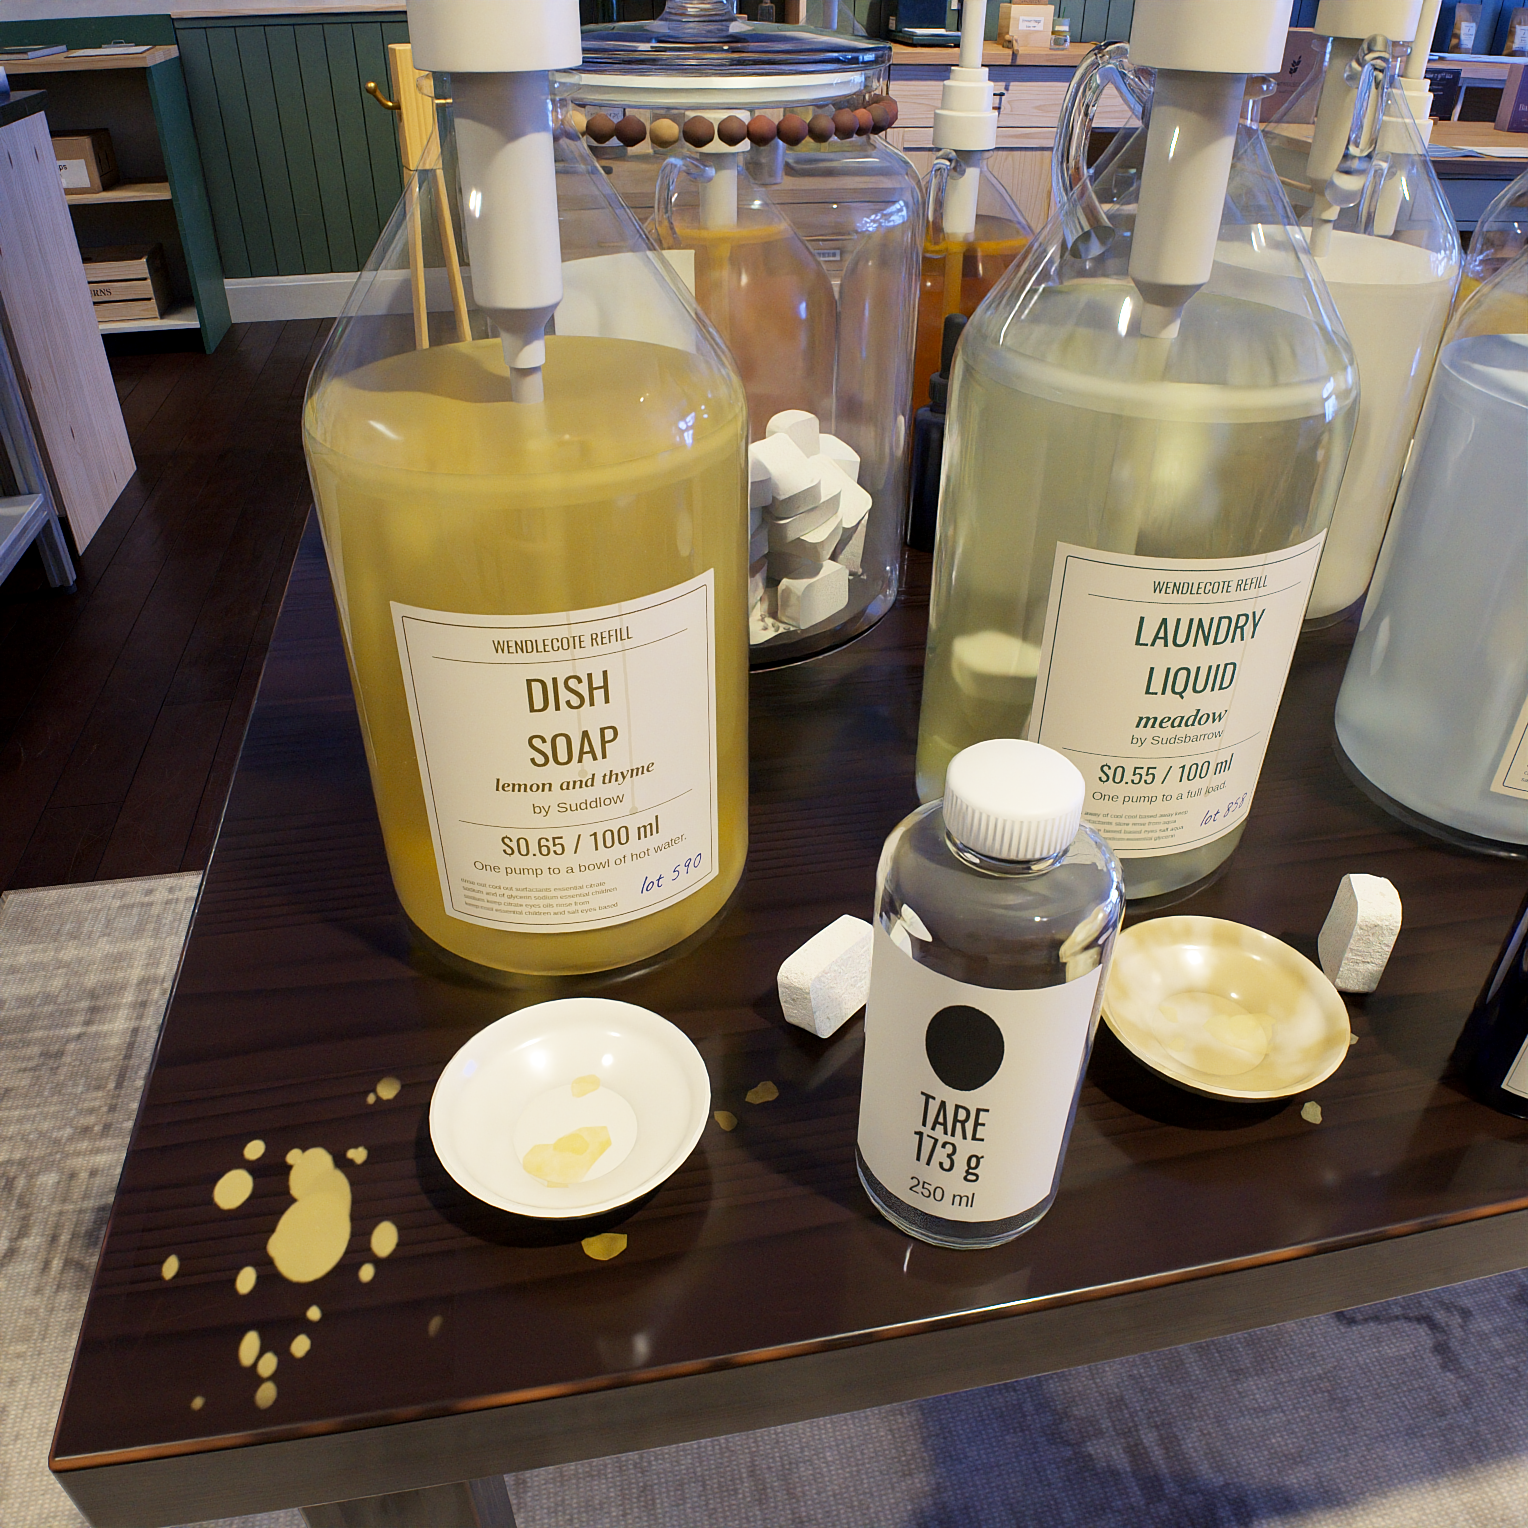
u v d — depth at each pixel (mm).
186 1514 302
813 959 392
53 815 1955
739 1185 352
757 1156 361
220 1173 352
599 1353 309
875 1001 309
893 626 635
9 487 2639
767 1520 1089
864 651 612
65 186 3797
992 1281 327
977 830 274
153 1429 289
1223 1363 1214
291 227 4296
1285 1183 353
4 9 3766
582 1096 371
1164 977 410
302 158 4182
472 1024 403
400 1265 329
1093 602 372
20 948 1690
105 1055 1532
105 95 3939
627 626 336
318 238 4335
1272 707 411
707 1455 1138
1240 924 414
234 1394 297
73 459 2767
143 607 2557
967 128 804
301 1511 386
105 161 3889
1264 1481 1116
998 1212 324
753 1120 372
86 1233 1318
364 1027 401
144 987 1634
